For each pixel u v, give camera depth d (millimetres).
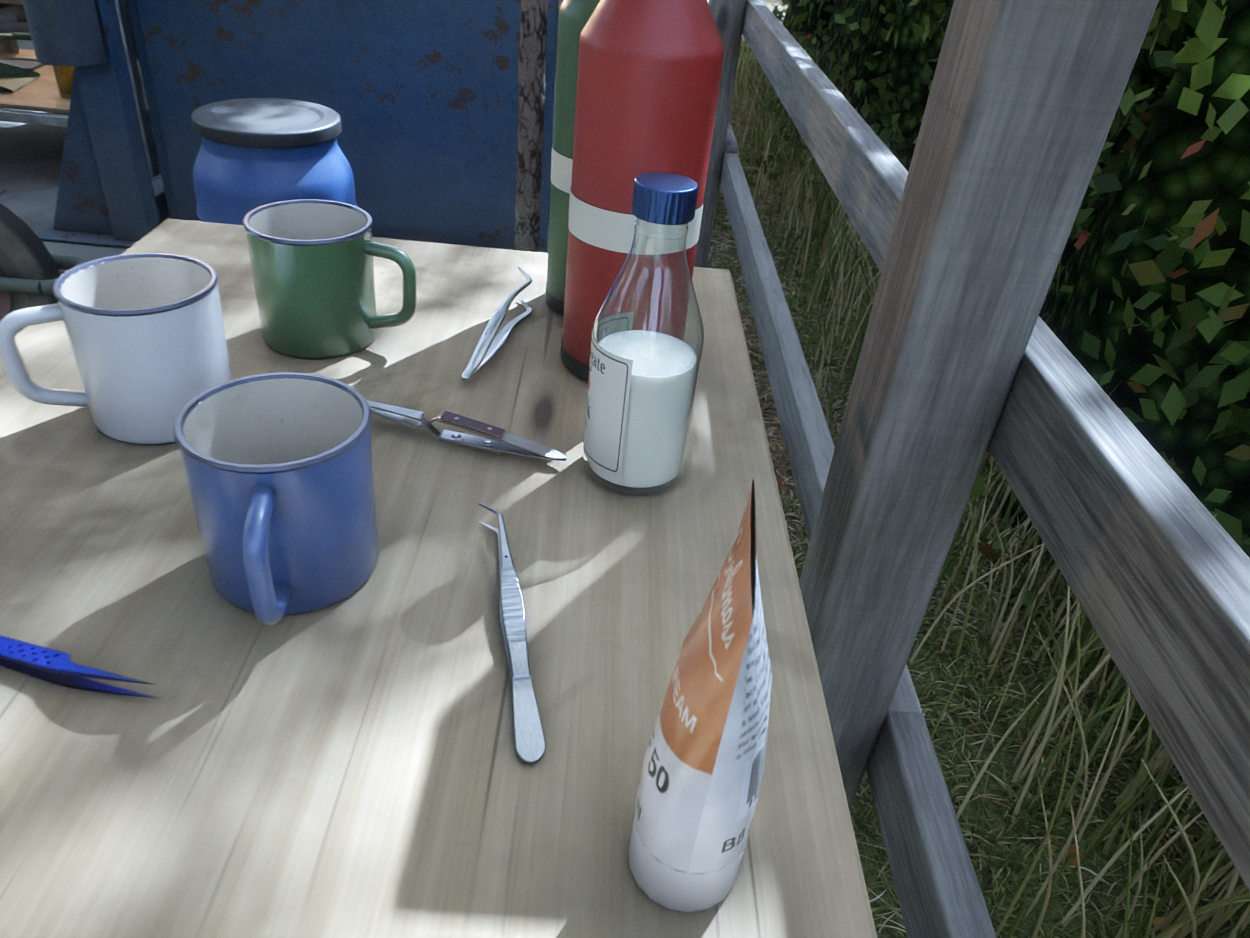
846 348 2371
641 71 513
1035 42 523
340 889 317
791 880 335
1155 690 467
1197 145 1035
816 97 1385
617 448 509
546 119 2432
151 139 2769
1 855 316
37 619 408
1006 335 628
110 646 399
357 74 2376
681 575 473
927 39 2799
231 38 2332
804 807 362
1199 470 1310
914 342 632
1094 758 1310
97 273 527
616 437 505
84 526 463
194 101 2421
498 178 2524
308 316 607
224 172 1771
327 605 428
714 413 615
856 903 330
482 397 606
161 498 487
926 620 1514
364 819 340
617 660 419
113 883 312
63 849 320
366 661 405
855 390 735
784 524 520
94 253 2472
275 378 436
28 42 4472
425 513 497
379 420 571
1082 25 517
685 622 444
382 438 554
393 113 2430
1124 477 512
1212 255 1076
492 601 444
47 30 2086
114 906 305
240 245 782
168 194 2575
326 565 415
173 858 321
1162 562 470
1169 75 1731
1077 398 587
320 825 337
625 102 525
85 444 522
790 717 400
